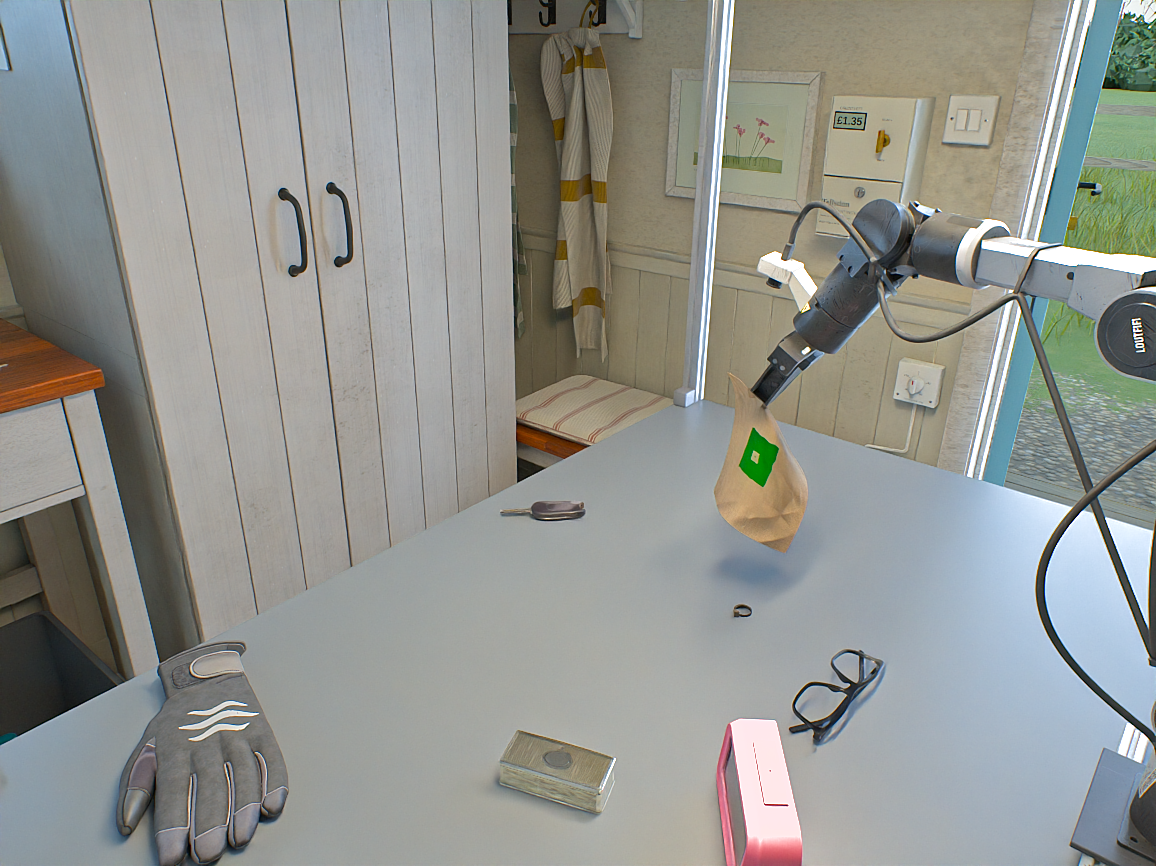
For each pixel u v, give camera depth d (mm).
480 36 1616
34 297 1497
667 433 1412
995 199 1558
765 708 820
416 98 1540
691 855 669
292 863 657
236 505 1475
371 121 1479
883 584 1016
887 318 742
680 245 2052
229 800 692
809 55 1716
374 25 1432
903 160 1566
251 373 1428
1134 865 635
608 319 2260
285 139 1363
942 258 718
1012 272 672
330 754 760
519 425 2076
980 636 926
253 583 1548
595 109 1967
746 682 854
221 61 1251
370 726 792
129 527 1557
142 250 1235
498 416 1957
